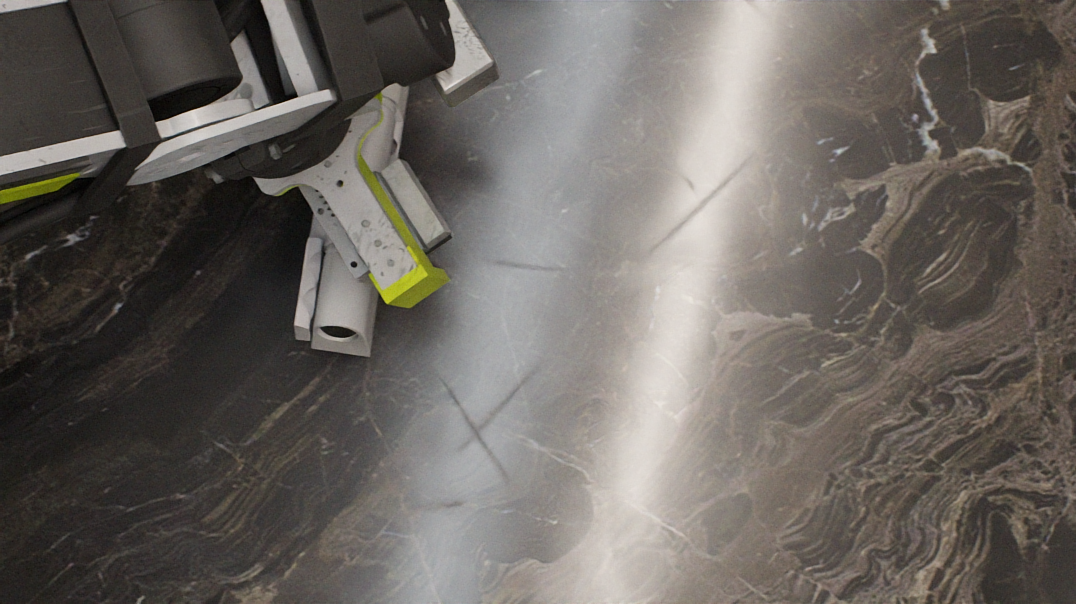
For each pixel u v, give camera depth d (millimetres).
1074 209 1286
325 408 1279
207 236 1285
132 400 1279
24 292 1283
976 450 1278
